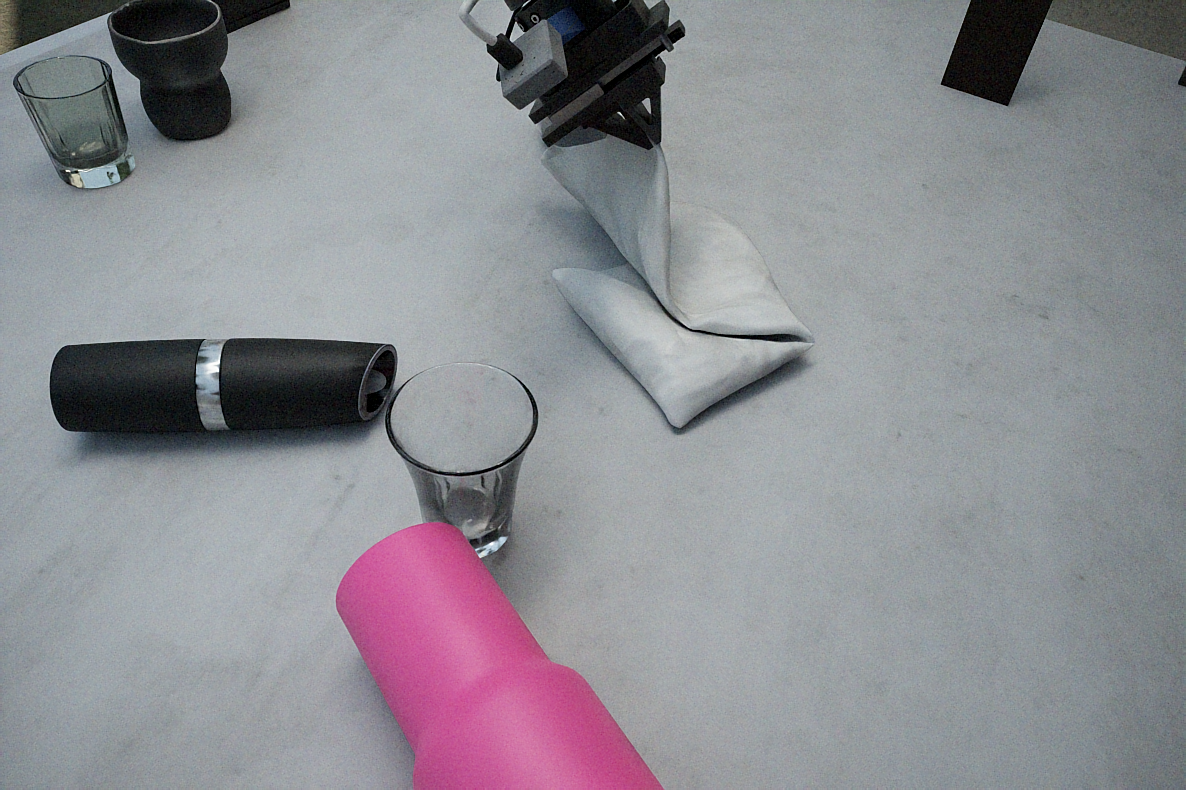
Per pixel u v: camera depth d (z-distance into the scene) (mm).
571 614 524
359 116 869
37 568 522
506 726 384
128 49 751
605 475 594
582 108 606
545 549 553
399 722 426
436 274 719
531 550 551
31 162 785
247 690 481
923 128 922
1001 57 940
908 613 539
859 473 609
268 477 576
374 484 577
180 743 460
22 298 671
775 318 658
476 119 879
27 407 601
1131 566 572
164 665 488
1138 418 661
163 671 485
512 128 872
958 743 487
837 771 472
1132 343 717
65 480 564
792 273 749
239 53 935
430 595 434
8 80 872
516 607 525
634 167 678
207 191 773
